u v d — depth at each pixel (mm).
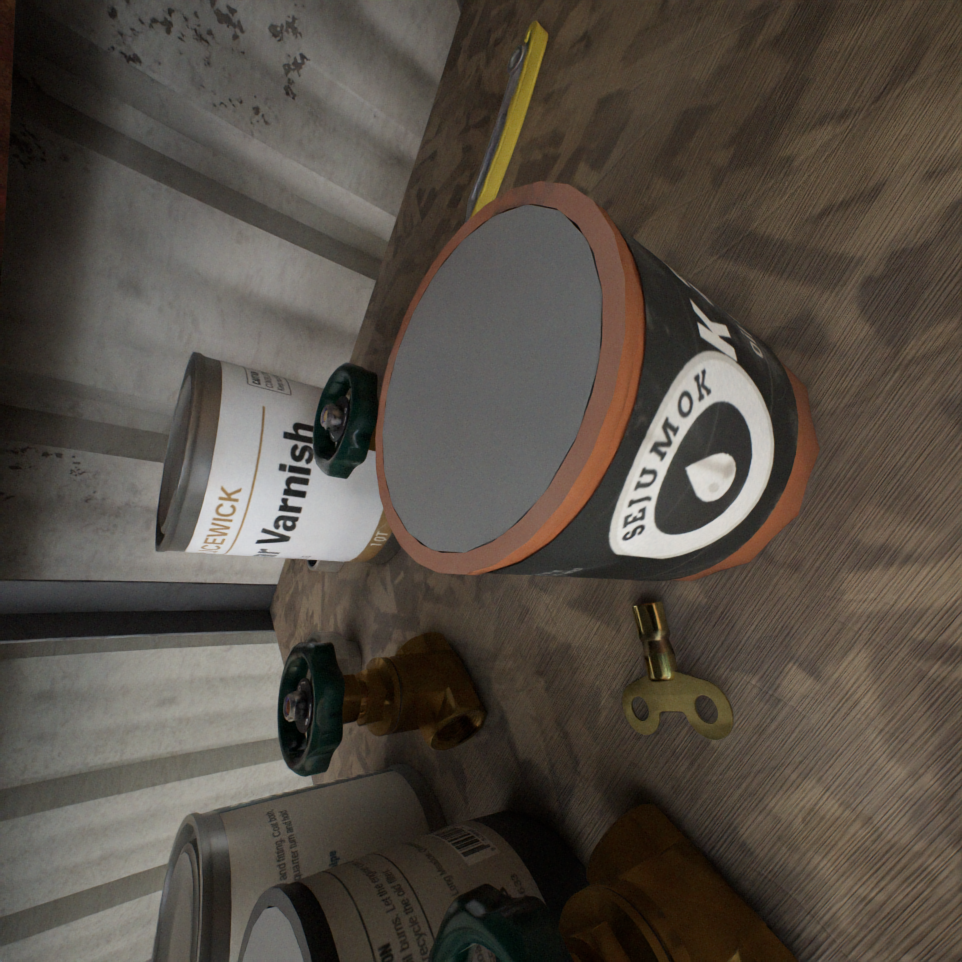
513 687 206
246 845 188
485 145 294
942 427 111
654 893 116
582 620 183
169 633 431
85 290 489
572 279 77
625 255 71
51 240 462
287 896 127
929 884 103
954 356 111
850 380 126
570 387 73
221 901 171
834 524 124
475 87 315
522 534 77
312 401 265
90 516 585
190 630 442
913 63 128
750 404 93
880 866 109
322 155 532
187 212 499
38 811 742
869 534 118
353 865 143
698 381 80
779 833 124
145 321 524
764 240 150
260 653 807
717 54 174
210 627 455
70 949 907
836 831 115
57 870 814
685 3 189
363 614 328
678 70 186
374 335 387
